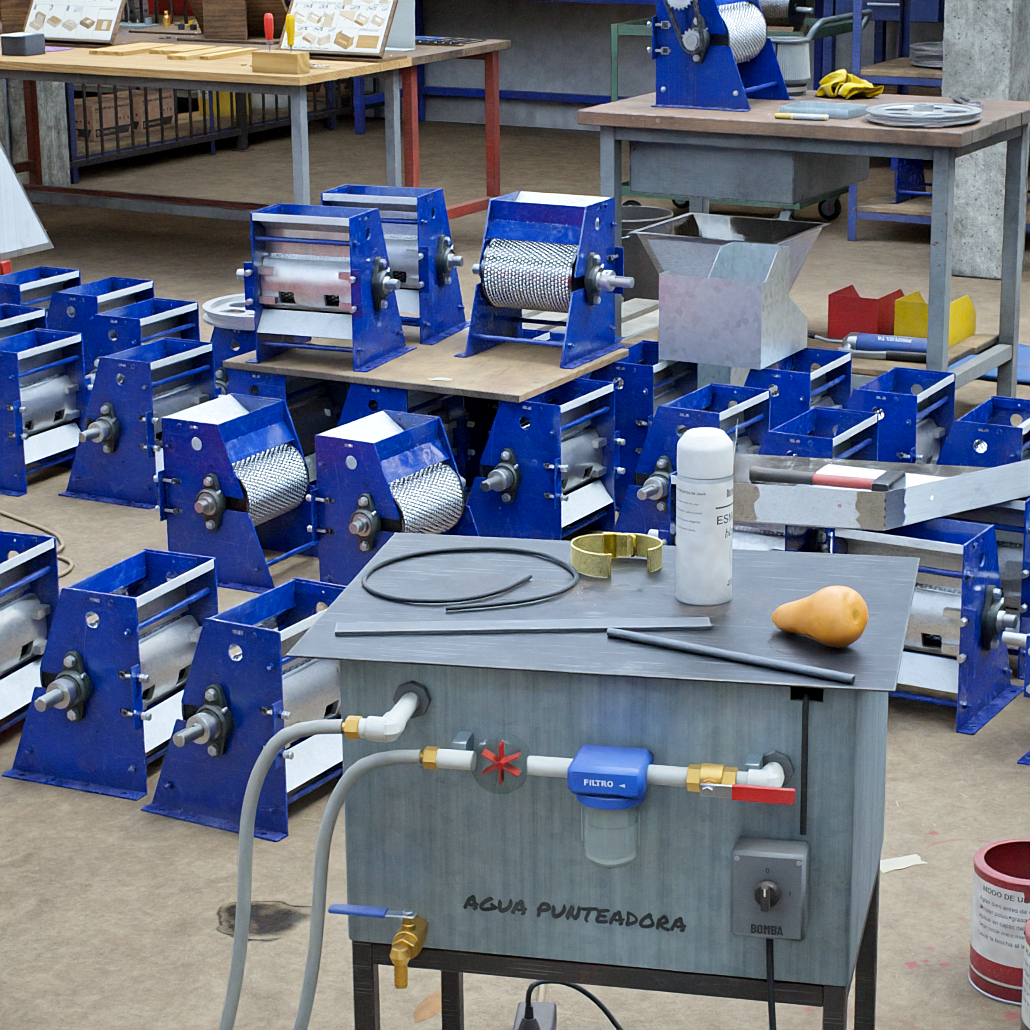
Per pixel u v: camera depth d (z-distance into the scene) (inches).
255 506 221.46
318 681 172.26
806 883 106.37
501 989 146.96
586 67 512.55
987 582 187.18
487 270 240.10
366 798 111.46
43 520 243.09
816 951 108.50
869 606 114.43
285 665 170.34
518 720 108.76
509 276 238.91
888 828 168.97
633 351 248.81
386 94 357.27
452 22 525.79
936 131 254.17
